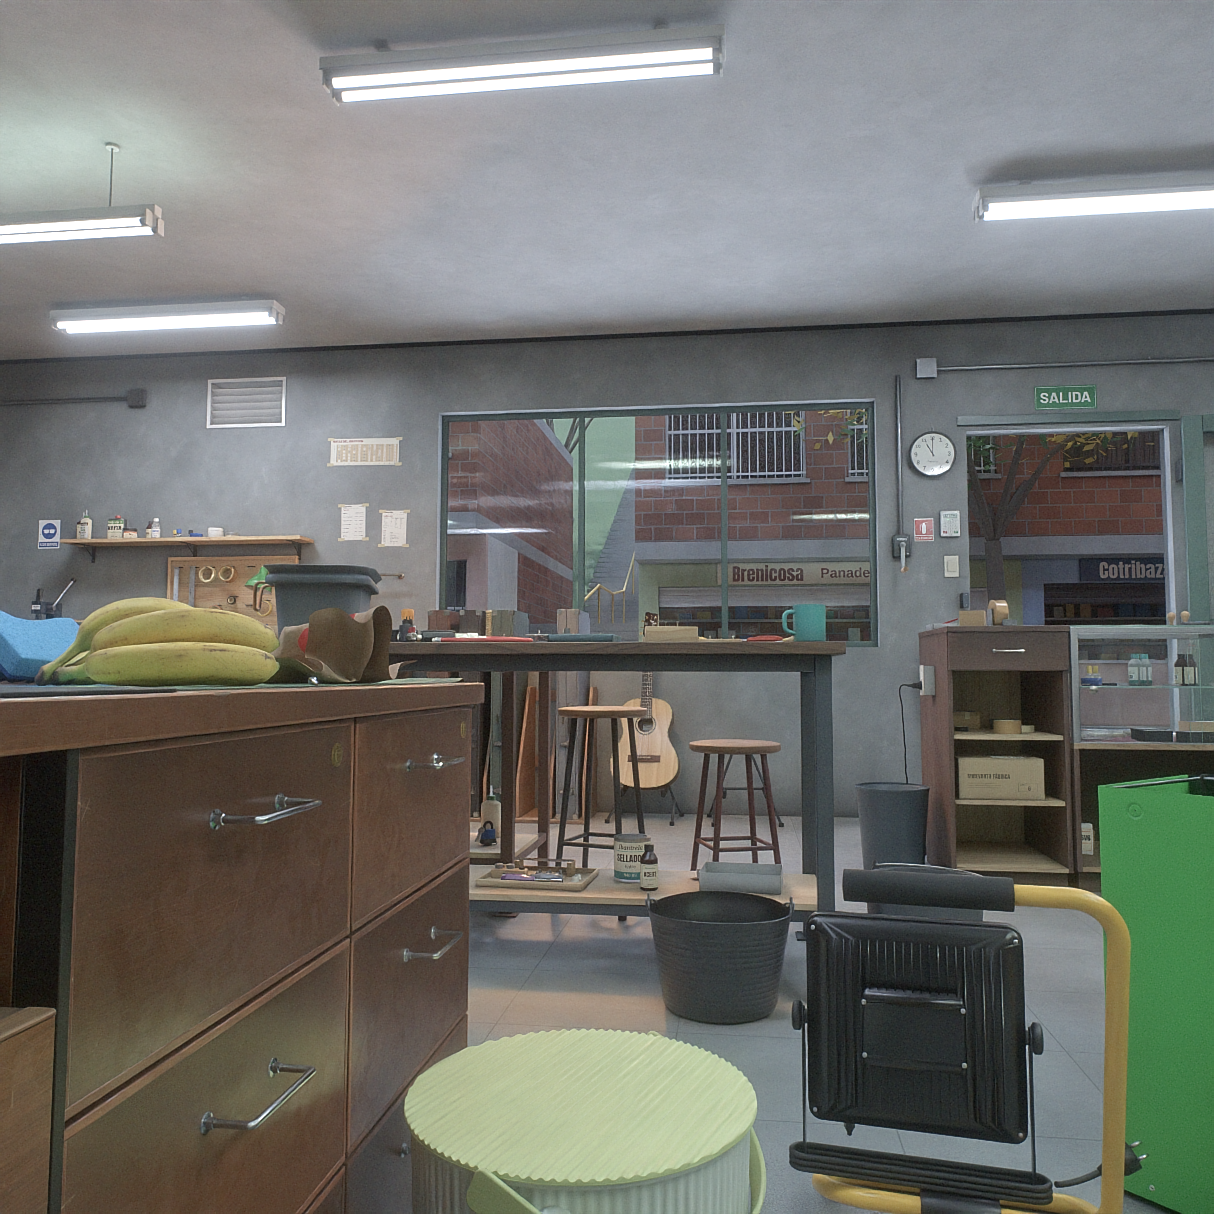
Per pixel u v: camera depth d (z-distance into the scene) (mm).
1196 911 1400
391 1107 1026
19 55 3091
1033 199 3850
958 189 3931
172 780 636
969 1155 1590
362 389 5869
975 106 3356
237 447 5947
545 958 2684
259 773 751
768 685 5439
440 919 1196
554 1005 2304
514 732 3217
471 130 3512
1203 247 4459
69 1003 530
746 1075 1905
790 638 2558
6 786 534
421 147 3626
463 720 1301
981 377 5407
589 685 5514
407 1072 1075
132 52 3074
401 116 3424
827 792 2340
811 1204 1442
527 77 3070
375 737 988
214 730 668
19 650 902
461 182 3884
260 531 5890
